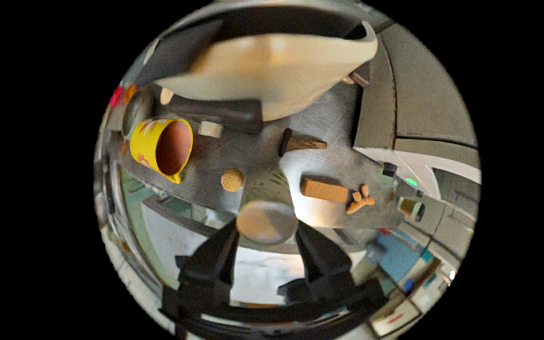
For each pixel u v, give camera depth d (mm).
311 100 116
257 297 355
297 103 106
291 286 341
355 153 213
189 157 162
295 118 179
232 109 72
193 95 54
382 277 1793
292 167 198
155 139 74
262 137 178
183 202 756
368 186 240
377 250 1378
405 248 1019
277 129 179
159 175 152
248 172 188
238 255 272
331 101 180
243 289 323
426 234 226
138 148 67
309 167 203
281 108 109
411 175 158
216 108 70
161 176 154
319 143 178
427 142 59
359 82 93
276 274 316
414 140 77
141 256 173
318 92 93
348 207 236
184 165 150
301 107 130
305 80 59
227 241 70
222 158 175
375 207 264
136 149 66
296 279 338
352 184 229
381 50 79
